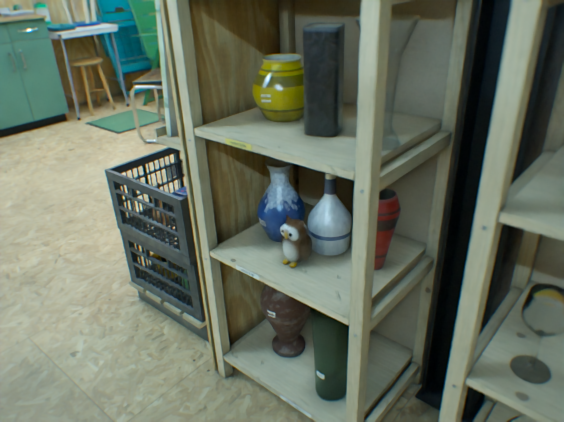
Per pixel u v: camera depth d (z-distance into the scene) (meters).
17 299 1.903
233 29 1.170
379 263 1.150
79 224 2.443
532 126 0.935
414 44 1.079
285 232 1.149
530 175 0.851
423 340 1.367
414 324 1.402
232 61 1.197
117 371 1.544
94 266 2.093
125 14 4.620
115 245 2.245
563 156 0.877
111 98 4.354
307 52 0.946
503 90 0.630
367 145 0.806
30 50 3.694
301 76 1.076
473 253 0.752
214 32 1.128
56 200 2.708
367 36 0.729
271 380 1.359
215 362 1.500
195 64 1.064
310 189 1.471
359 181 0.847
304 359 1.426
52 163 3.230
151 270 1.697
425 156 0.998
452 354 0.859
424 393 1.404
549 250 1.056
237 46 1.195
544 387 0.833
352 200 1.377
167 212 1.452
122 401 1.436
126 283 1.972
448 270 1.231
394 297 1.098
